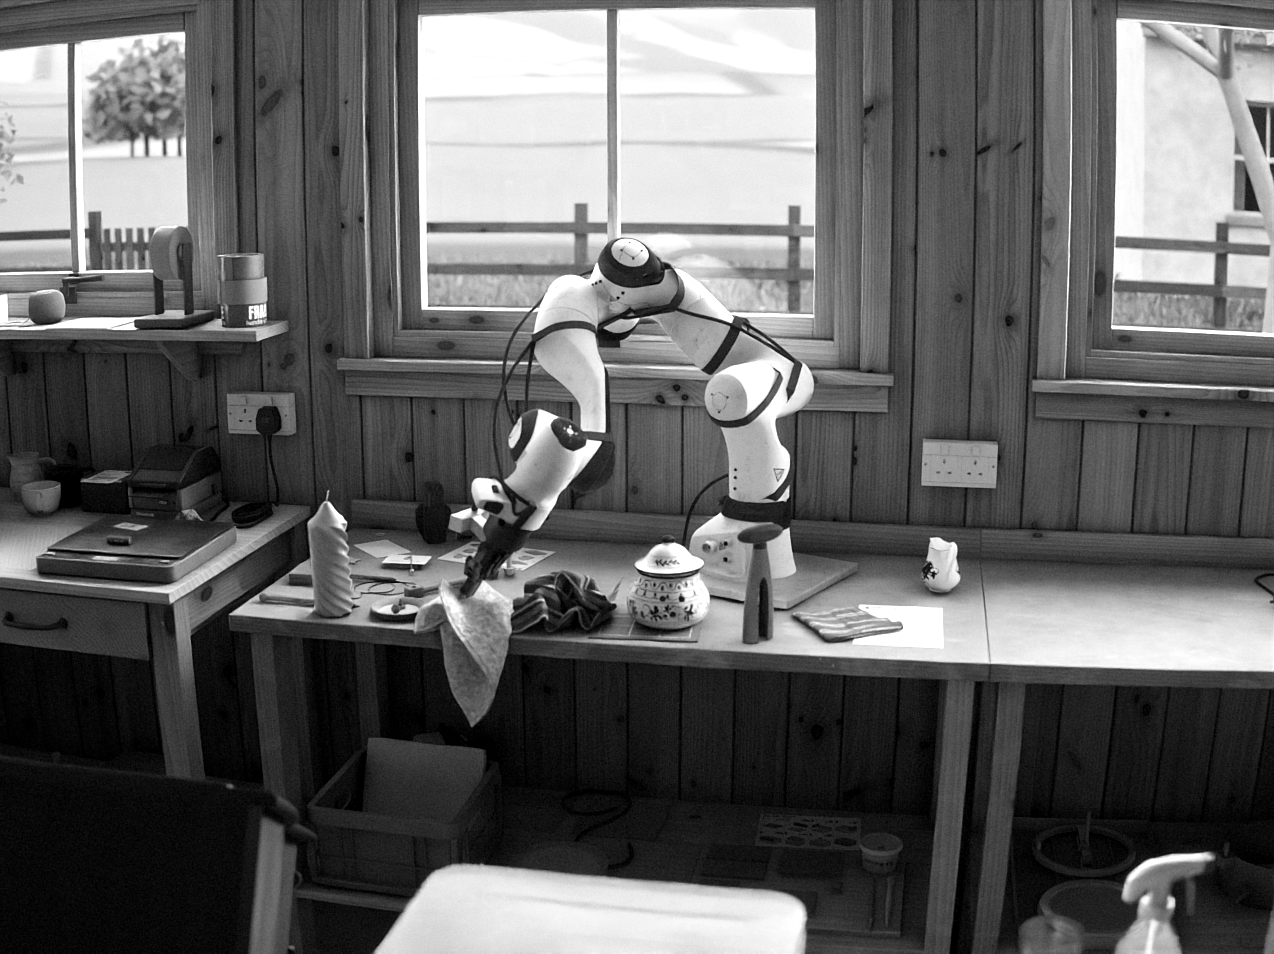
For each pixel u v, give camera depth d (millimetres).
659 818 3014
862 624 2488
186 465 2992
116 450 3221
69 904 1564
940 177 2758
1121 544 2812
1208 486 2772
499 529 2451
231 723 3306
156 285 2985
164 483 2960
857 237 2832
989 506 2868
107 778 1614
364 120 2945
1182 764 2894
